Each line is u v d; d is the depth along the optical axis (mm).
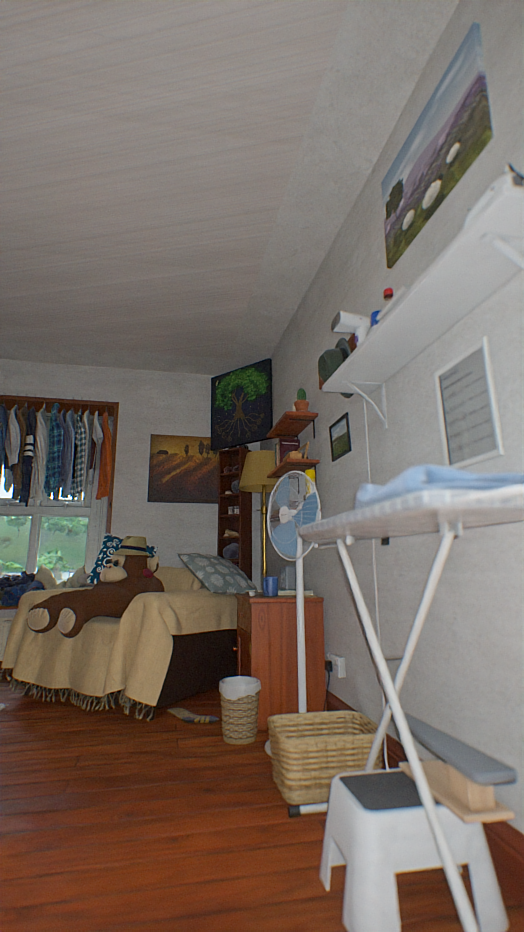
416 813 1066
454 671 1392
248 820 1456
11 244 2670
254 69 1741
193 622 2656
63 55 1696
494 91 1331
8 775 1782
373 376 1843
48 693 2929
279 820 1456
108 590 2781
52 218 2472
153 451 4123
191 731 2237
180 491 4095
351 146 2043
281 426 2843
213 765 1854
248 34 1629
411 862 1028
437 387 1506
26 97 1845
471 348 1341
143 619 2437
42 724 2355
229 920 1050
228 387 4188
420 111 1729
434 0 1529
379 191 2042
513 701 1161
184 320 3482
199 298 3199
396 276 1852
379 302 1992
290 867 1231
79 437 3818
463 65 1446
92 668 2534
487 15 1380
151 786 1682
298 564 2166
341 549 1503
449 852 925
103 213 2436
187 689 2575
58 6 1553
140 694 2297
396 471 1784
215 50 1678
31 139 2023
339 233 2510
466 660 1340
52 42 1656
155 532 4013
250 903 1101
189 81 1783
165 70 1744
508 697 1178
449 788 1146
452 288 1264
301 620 2112
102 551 3782
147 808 1530
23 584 3735
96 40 1649
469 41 1422
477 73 1377
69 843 1343
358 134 1987
